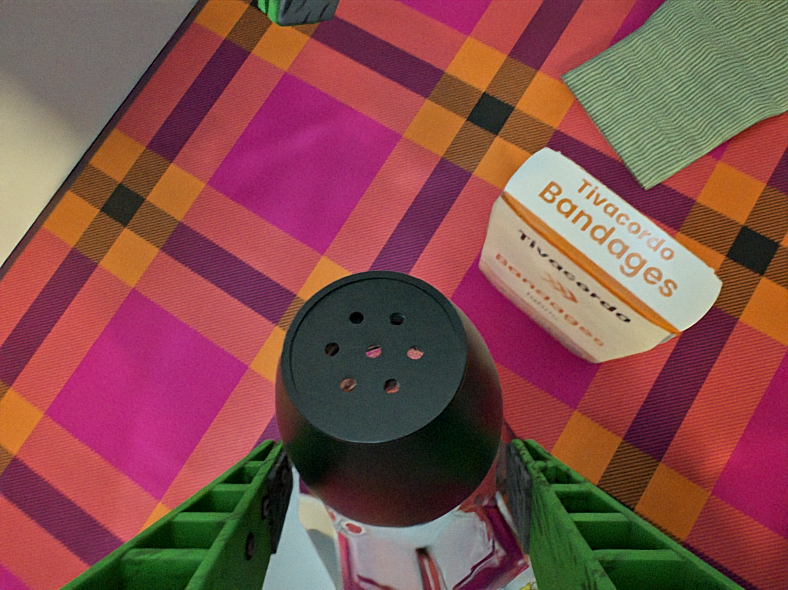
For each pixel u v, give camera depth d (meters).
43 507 0.278
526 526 0.090
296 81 0.311
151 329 0.290
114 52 0.295
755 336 0.262
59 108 0.284
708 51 0.283
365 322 0.072
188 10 0.324
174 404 0.282
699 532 0.248
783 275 0.266
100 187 0.309
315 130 0.304
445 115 0.298
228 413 0.278
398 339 0.070
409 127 0.299
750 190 0.275
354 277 0.075
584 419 0.262
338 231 0.291
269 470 0.092
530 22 0.305
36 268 0.303
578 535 0.070
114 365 0.288
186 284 0.293
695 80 0.284
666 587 0.065
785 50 0.285
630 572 0.065
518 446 0.101
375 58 0.309
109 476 0.277
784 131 0.280
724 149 0.281
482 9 0.309
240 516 0.076
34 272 0.303
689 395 0.260
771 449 0.252
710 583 0.061
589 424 0.261
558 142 0.290
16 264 0.305
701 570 0.062
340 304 0.074
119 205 0.306
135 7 0.292
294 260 0.290
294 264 0.290
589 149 0.287
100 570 0.063
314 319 0.073
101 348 0.291
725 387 0.259
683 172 0.280
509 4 0.308
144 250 0.299
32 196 0.298
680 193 0.278
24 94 0.264
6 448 0.285
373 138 0.300
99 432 0.282
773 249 0.269
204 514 0.076
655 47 0.292
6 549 0.275
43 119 0.280
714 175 0.279
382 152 0.298
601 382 0.264
